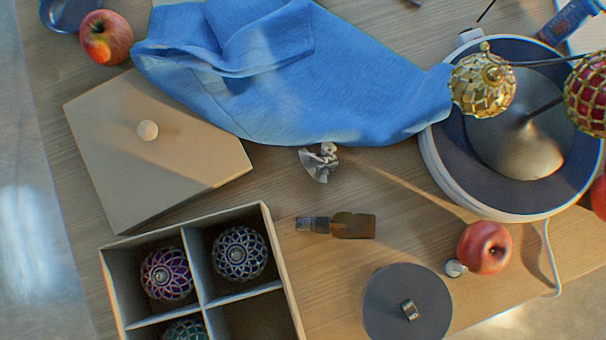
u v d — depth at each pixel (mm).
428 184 574
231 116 541
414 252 559
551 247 560
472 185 529
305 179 575
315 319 545
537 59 557
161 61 545
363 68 589
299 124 554
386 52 598
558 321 1270
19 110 1379
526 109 534
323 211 568
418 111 535
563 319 1271
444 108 518
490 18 613
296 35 590
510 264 556
